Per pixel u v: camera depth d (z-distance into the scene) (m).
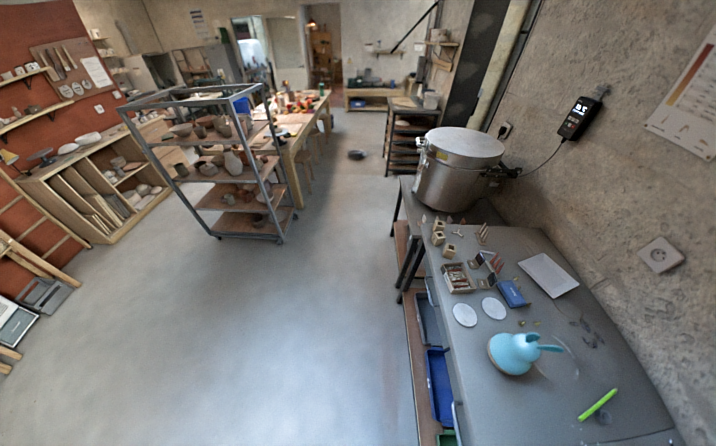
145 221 2.197
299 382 1.139
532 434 0.405
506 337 0.482
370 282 1.615
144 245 1.928
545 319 0.592
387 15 4.026
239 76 4.966
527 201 0.968
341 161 3.140
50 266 1.360
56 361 1.136
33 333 1.248
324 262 1.763
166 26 4.262
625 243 0.556
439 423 0.848
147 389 1.083
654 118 0.471
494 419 0.432
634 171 0.533
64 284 1.477
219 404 1.054
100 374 1.116
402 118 2.626
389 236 1.975
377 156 3.250
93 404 0.997
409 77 4.543
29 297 1.385
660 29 0.424
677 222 0.430
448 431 0.779
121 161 2.115
